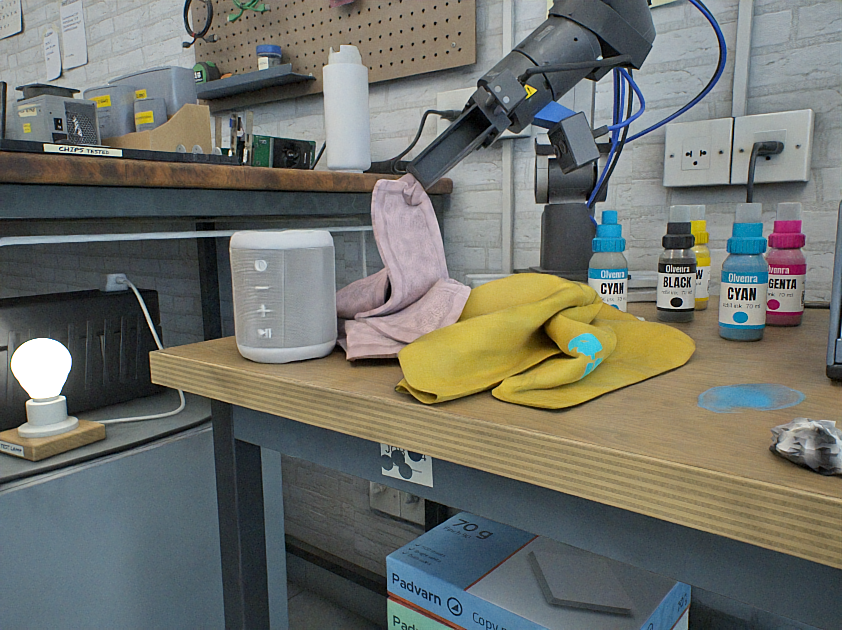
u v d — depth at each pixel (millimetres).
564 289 503
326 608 1487
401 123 1213
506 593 730
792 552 282
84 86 1904
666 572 357
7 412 877
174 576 845
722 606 967
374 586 1349
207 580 885
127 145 1228
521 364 477
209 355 567
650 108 934
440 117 1119
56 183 641
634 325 556
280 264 512
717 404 398
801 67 818
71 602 746
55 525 725
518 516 412
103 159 670
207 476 871
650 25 563
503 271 1108
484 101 529
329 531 1498
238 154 1206
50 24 1973
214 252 1577
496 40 1070
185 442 841
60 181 640
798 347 558
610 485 330
